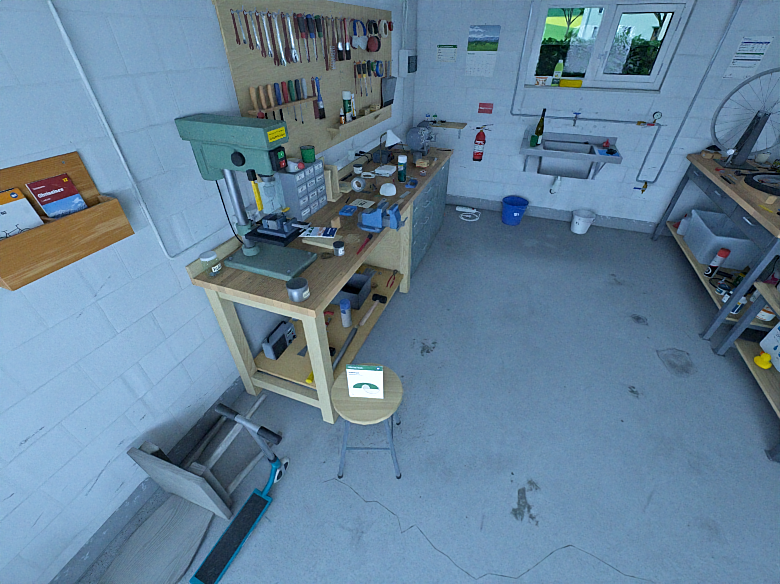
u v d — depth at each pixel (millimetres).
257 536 1481
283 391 1917
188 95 1356
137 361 1393
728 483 1668
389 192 2318
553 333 2506
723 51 2831
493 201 4210
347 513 1554
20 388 1050
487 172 4040
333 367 1967
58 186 1016
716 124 2820
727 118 3053
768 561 1420
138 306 1346
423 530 1502
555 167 3345
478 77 3535
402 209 2159
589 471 1710
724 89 2956
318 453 1777
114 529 1455
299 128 2014
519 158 3833
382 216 1874
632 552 1442
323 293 1441
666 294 2894
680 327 2565
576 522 1530
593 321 2614
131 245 1270
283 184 1879
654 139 3284
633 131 3339
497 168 3976
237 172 1676
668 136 3268
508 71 3419
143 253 1319
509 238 3685
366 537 1480
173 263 1452
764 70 2812
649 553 1440
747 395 2079
